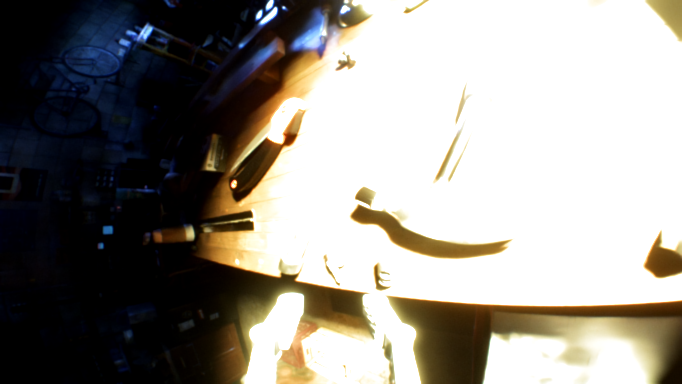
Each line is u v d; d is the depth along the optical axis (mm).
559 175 107
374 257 186
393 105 181
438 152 157
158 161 774
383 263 167
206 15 1323
